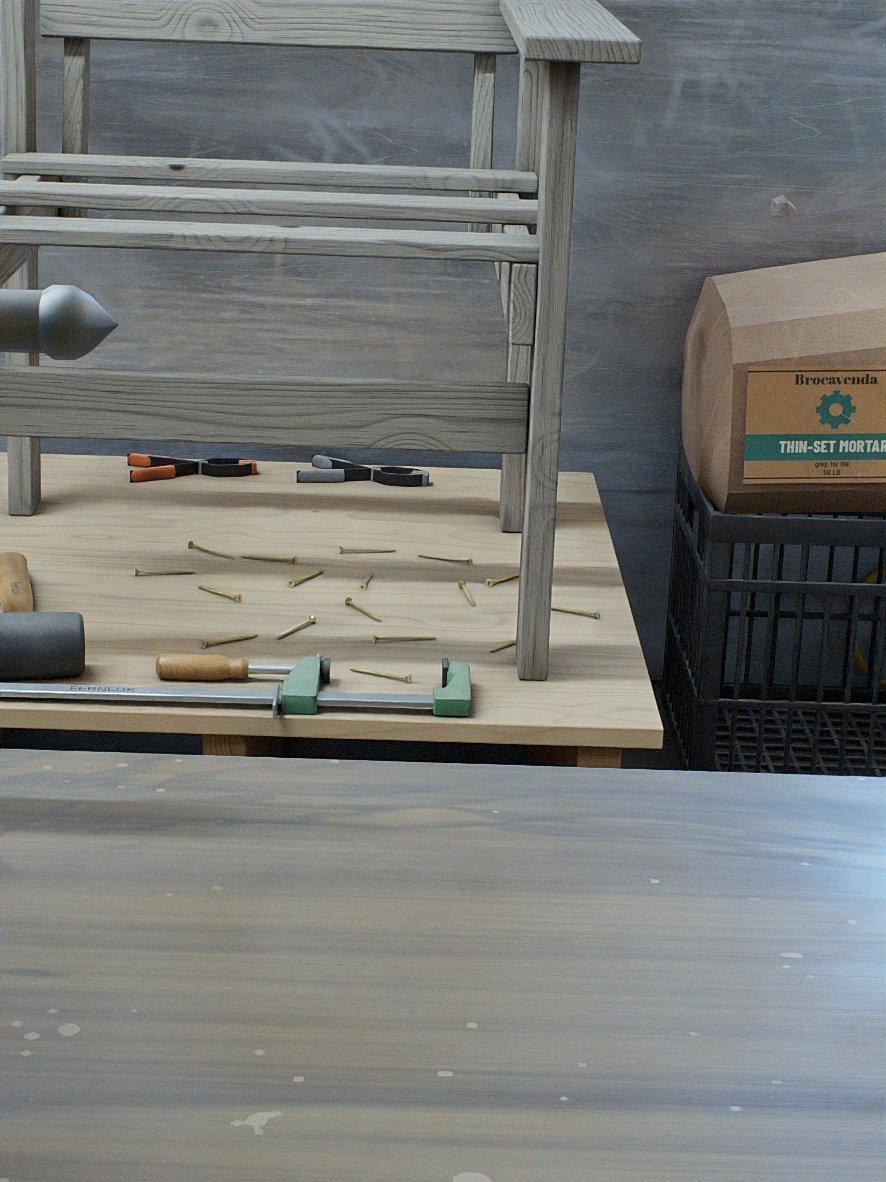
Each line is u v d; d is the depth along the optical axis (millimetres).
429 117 2768
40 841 346
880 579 2885
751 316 2513
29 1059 284
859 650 2971
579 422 2880
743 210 2804
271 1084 281
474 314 2839
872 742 2602
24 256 2279
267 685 2049
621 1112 278
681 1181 264
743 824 362
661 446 2890
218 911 325
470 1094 280
